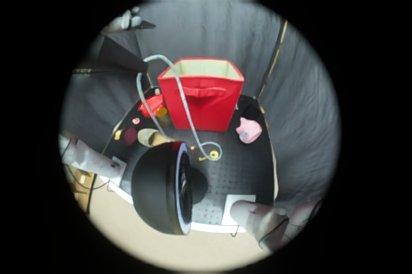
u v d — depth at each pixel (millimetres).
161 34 346
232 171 342
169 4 157
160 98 591
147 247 421
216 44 388
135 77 540
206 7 185
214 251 470
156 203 74
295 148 237
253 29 242
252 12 148
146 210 70
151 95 660
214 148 403
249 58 415
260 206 142
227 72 401
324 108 101
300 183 163
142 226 622
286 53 223
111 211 620
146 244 452
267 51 324
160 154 118
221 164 361
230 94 257
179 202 92
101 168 206
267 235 57
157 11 190
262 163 352
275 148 369
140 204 73
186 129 461
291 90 262
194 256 421
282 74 313
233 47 384
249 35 283
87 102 225
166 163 105
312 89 137
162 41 393
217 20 252
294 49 162
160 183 86
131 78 507
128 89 510
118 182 278
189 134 445
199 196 255
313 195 85
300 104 210
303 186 144
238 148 400
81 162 126
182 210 92
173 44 414
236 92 248
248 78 541
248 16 180
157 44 412
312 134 158
